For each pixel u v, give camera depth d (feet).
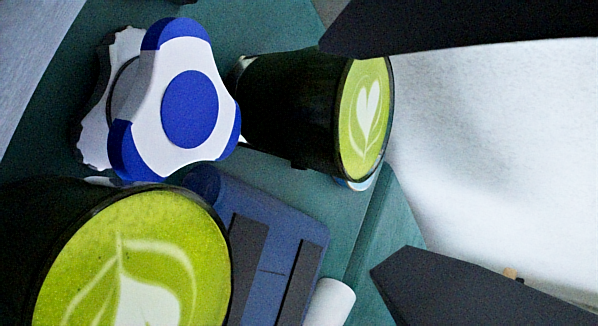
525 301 0.203
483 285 0.217
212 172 0.759
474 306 0.207
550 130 1.644
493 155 2.056
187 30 0.527
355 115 0.746
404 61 1.631
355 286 1.837
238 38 0.834
